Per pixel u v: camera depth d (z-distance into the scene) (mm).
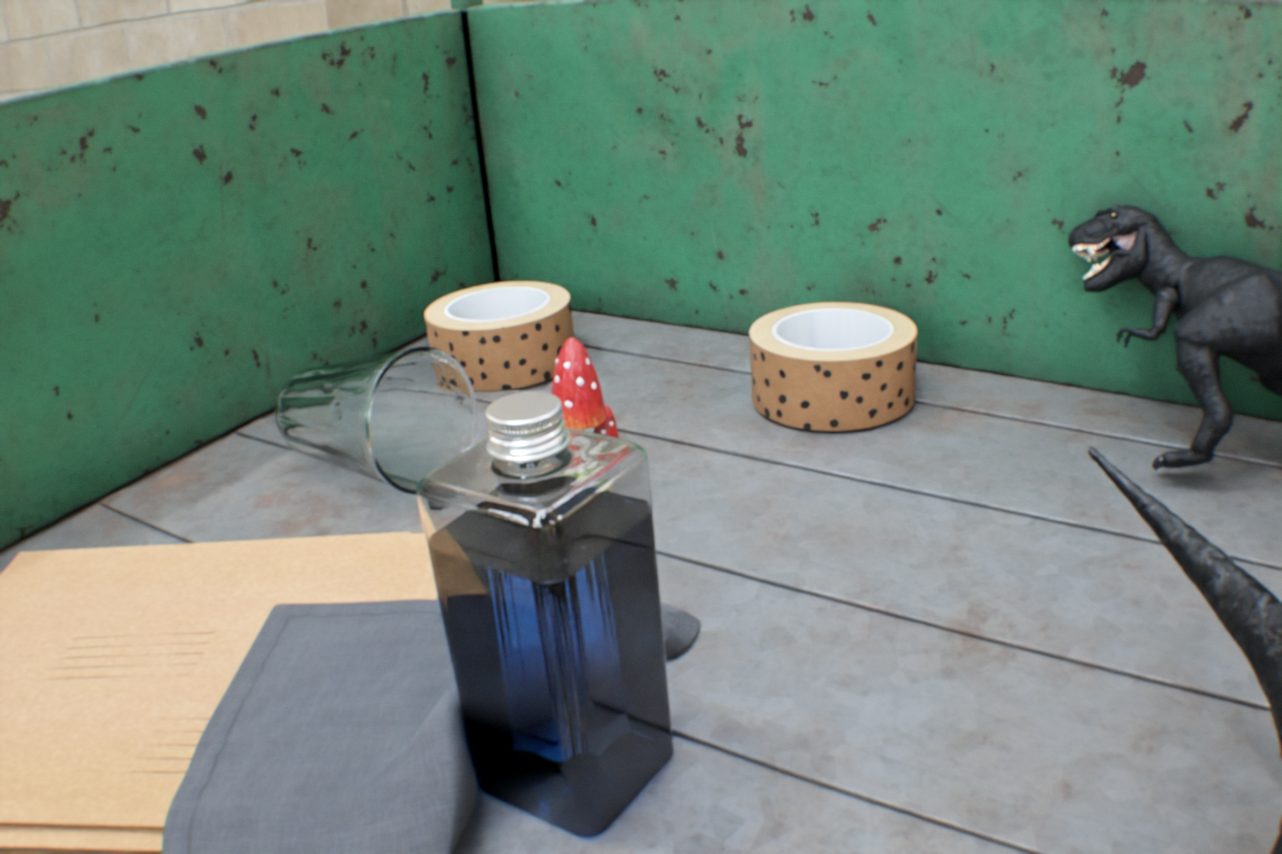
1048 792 400
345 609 523
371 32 813
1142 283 647
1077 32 639
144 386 705
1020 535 571
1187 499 588
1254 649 316
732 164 817
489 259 982
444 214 922
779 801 412
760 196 815
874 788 409
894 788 408
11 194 598
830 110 755
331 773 414
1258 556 524
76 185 634
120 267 673
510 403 369
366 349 875
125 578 565
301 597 537
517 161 930
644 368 829
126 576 567
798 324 760
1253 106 598
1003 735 432
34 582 568
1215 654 463
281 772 417
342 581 549
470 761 407
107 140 646
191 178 706
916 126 725
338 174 815
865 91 735
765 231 825
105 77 638
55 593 555
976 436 682
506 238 973
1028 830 380
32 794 410
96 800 406
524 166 928
